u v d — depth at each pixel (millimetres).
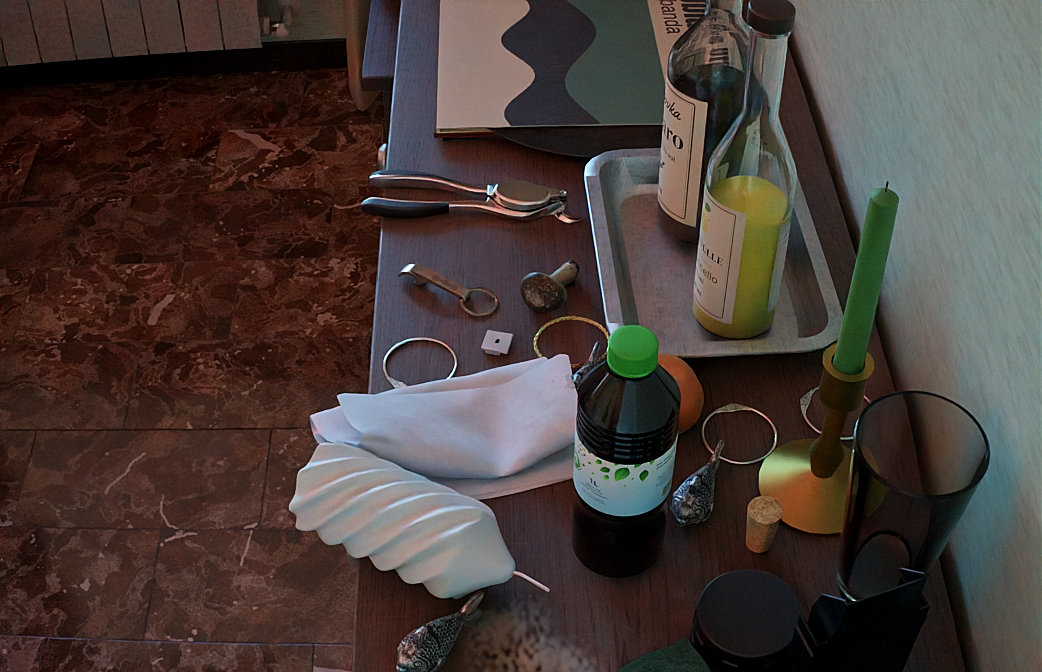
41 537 1953
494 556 873
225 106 2735
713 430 1014
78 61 2776
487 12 1401
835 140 1268
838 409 890
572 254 1154
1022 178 790
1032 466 784
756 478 980
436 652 847
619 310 1062
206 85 2793
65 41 2609
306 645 1830
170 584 1899
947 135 933
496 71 1321
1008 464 826
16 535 1955
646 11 1403
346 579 1911
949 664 862
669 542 941
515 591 912
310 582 1906
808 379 1050
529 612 900
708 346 1034
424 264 1146
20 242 2440
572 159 1247
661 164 1133
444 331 1089
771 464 980
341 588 1899
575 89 1298
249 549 1946
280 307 2307
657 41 1361
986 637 859
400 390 1021
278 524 1980
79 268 2385
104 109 2742
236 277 2362
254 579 1908
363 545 891
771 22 882
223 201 2513
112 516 1985
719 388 1044
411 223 1184
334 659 1815
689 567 925
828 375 880
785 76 1349
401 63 1364
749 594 868
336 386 2177
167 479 2038
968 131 886
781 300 1112
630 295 1114
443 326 1093
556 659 873
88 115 2728
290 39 2782
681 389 978
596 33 1371
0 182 2574
